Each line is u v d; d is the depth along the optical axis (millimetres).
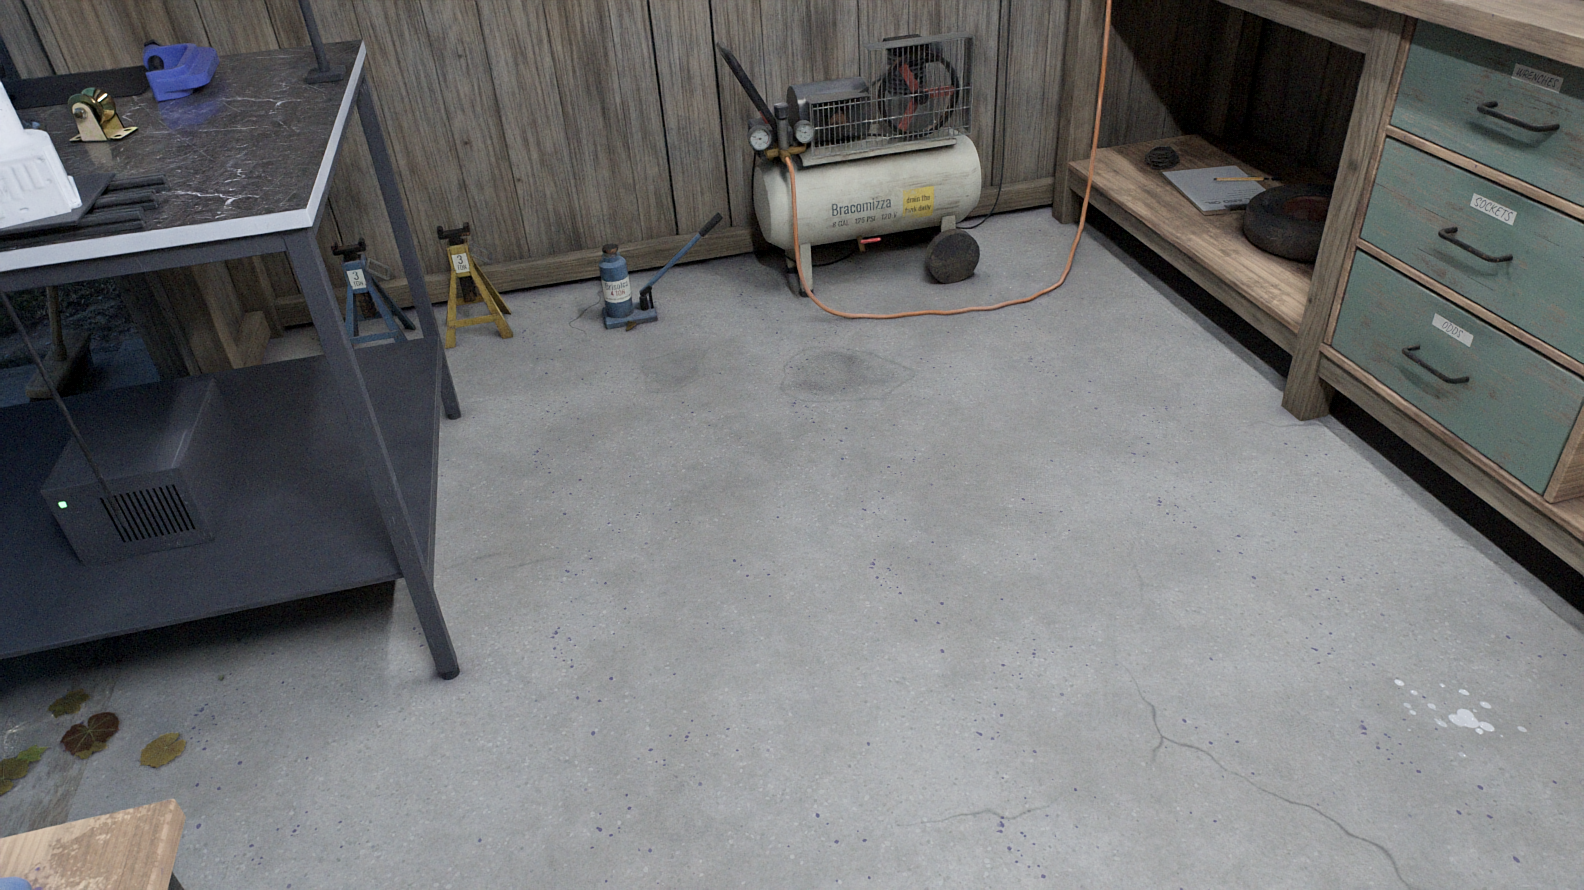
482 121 2817
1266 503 2101
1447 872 1439
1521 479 1797
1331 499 2099
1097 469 2223
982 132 3196
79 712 1822
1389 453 2211
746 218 3155
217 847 1583
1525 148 1671
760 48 2896
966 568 1994
